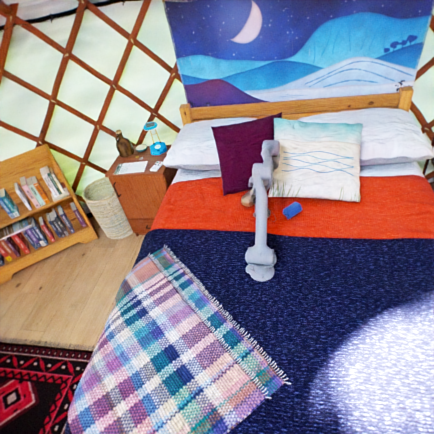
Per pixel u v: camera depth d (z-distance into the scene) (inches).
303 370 44.66
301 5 72.56
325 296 52.24
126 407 44.33
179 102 96.70
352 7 70.99
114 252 102.03
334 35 75.03
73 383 73.64
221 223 68.79
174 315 53.48
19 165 91.85
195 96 91.31
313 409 41.13
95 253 102.99
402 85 80.37
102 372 48.42
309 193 66.73
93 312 86.96
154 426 42.17
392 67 77.97
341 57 77.78
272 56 80.98
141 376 47.07
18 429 68.35
